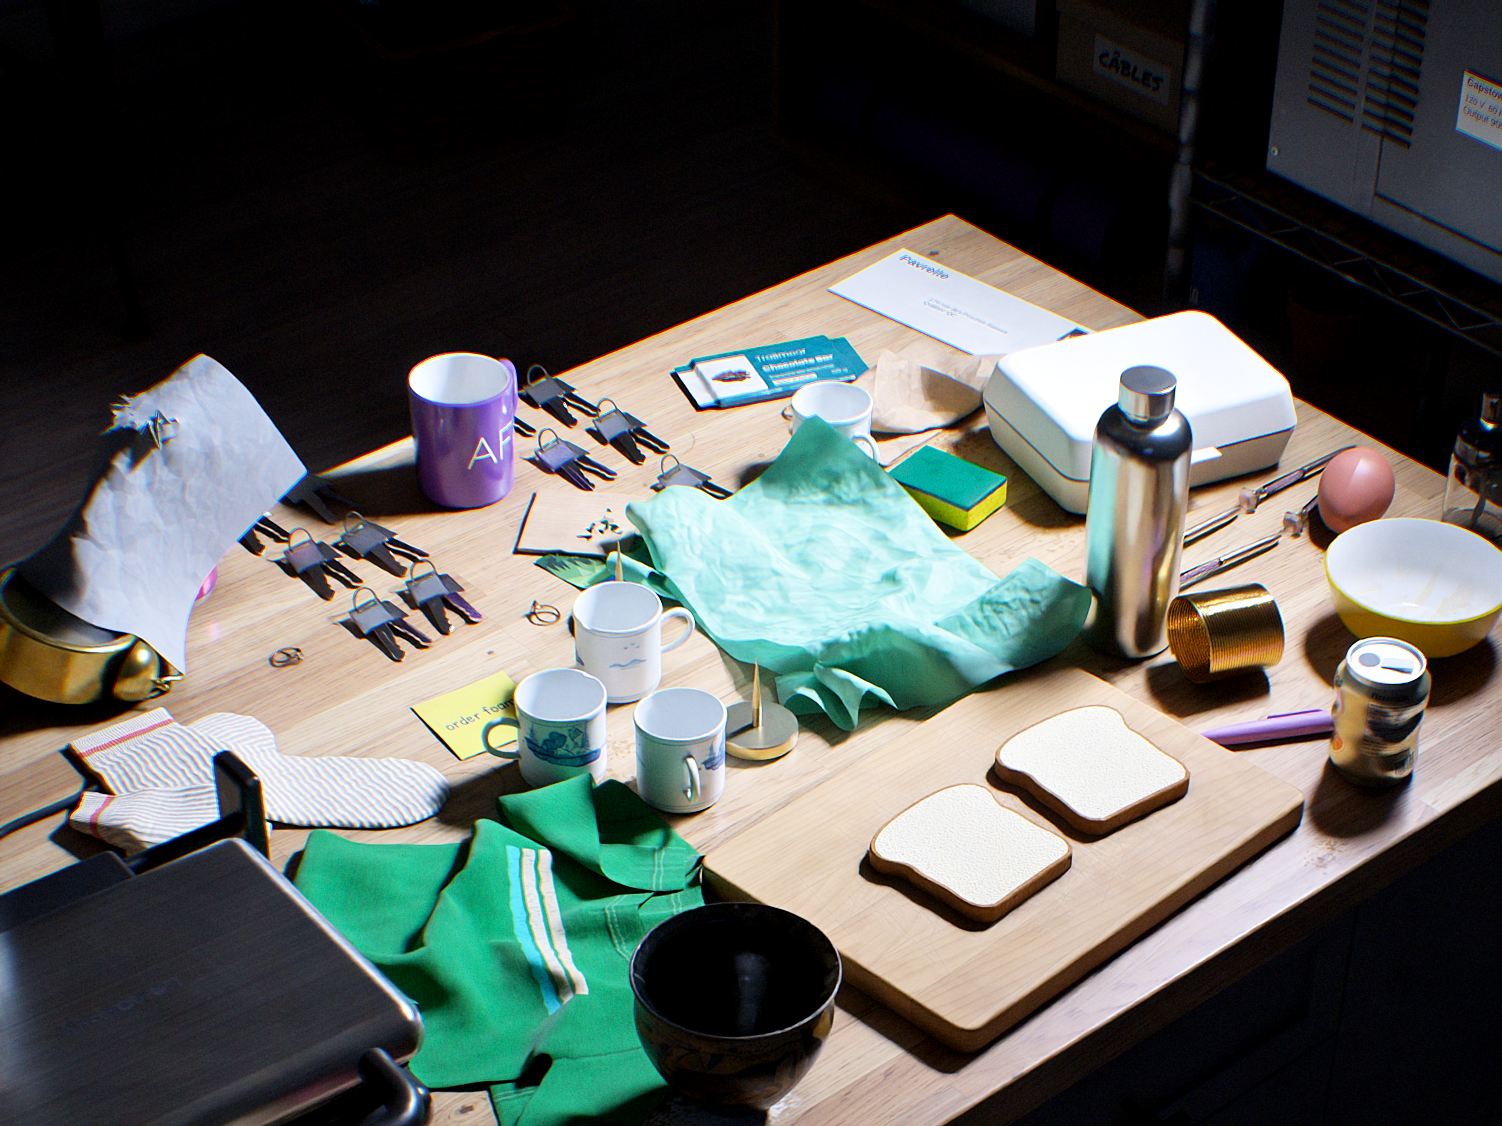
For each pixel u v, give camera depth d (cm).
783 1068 196.6
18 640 228.4
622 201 490.7
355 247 476.7
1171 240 284.9
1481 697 242.1
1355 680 227.6
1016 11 455.9
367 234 479.9
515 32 491.5
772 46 484.2
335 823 224.5
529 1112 201.5
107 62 521.7
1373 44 261.5
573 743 225.6
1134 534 236.6
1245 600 238.9
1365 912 234.6
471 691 237.2
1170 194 282.1
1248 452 262.1
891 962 212.7
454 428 250.9
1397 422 435.0
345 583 247.6
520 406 268.4
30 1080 188.0
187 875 202.9
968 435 267.6
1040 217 463.2
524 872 220.2
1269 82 434.2
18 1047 190.1
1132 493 234.4
